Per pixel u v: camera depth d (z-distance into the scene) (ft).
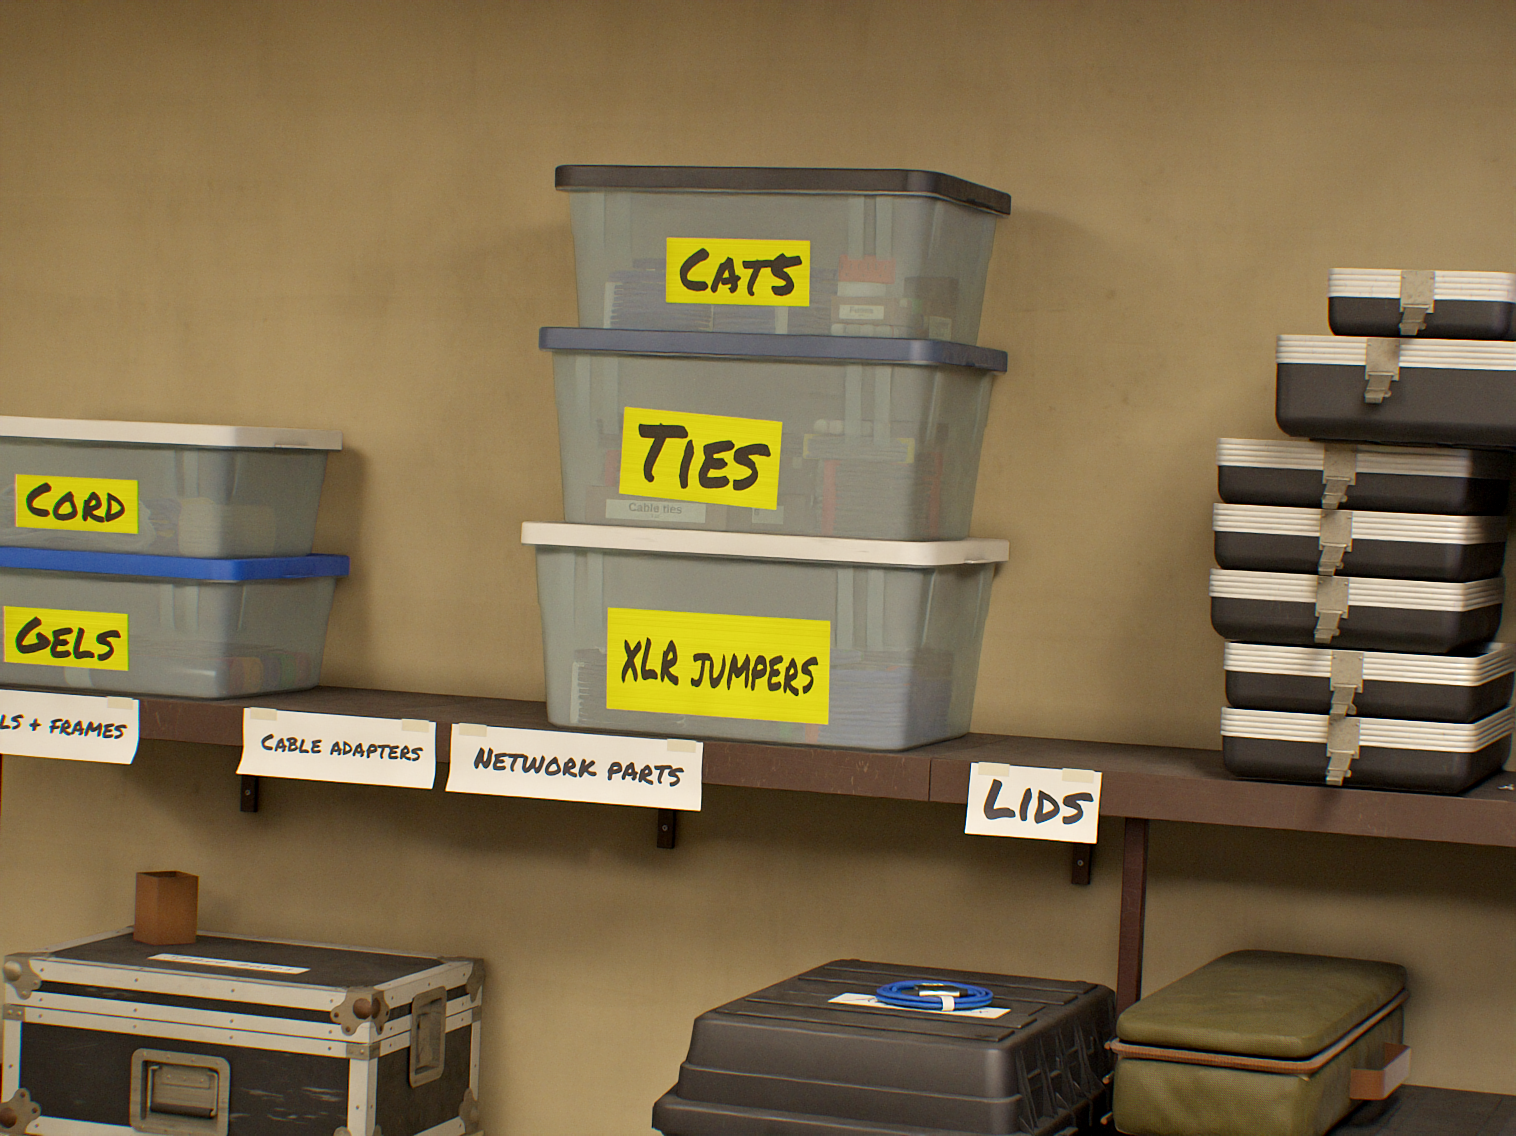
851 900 15.760
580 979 16.222
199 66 16.809
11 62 17.167
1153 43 15.205
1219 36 15.104
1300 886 15.059
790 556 14.249
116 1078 15.544
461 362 16.366
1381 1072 13.490
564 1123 16.265
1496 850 14.768
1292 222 15.012
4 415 17.219
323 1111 15.202
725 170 14.344
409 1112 15.579
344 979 15.526
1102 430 15.318
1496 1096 14.463
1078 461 15.358
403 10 16.432
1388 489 13.337
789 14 15.776
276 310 16.692
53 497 15.647
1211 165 15.128
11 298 17.192
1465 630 13.438
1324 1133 13.159
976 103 15.484
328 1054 15.182
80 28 17.030
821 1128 13.265
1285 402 13.119
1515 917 14.746
